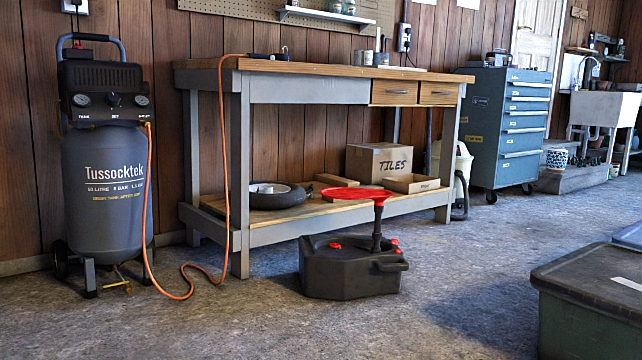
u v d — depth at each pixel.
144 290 1.780
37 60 1.793
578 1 4.659
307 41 2.600
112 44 1.955
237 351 1.398
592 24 4.967
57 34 1.820
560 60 4.636
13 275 1.869
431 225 2.779
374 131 3.082
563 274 1.386
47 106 1.842
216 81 1.815
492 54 3.585
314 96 1.981
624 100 4.327
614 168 4.703
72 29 1.852
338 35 2.737
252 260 2.123
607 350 1.234
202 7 2.150
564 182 3.773
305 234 2.088
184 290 1.792
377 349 1.436
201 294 1.764
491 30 3.756
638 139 5.192
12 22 1.721
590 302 1.222
